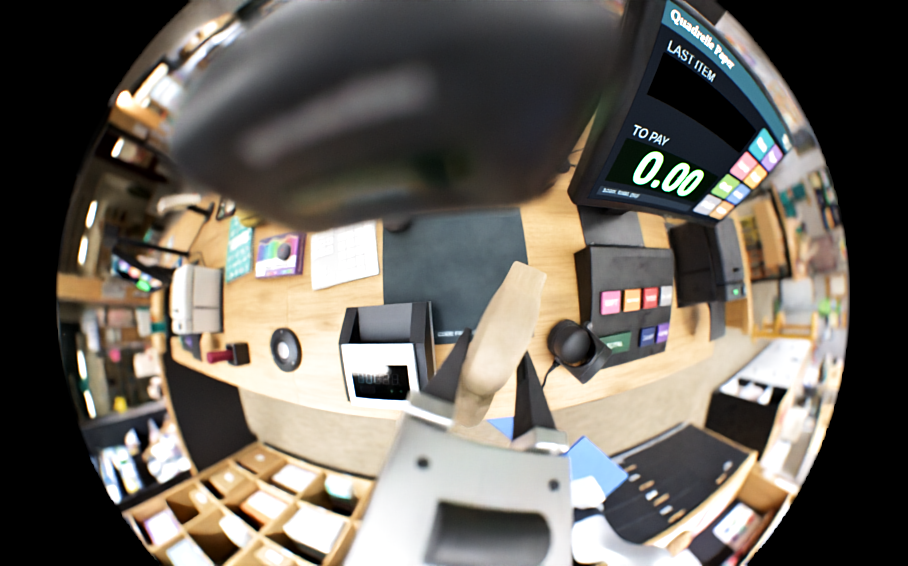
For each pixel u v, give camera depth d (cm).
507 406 33.4
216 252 41.2
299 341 36.6
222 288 39.5
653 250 27.1
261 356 37.4
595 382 32.4
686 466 57.2
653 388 112.3
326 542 51.7
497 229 34.9
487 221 35.1
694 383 106.9
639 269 27.6
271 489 76.1
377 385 27.0
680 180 13.1
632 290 27.5
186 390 67.1
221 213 41.6
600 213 33.5
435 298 34.9
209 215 42.6
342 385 35.5
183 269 26.9
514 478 6.8
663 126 8.6
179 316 26.3
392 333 31.6
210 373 39.2
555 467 7.5
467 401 16.1
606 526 22.0
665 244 32.4
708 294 22.7
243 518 47.6
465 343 14.5
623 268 27.8
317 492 96.7
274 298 37.8
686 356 30.3
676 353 30.8
